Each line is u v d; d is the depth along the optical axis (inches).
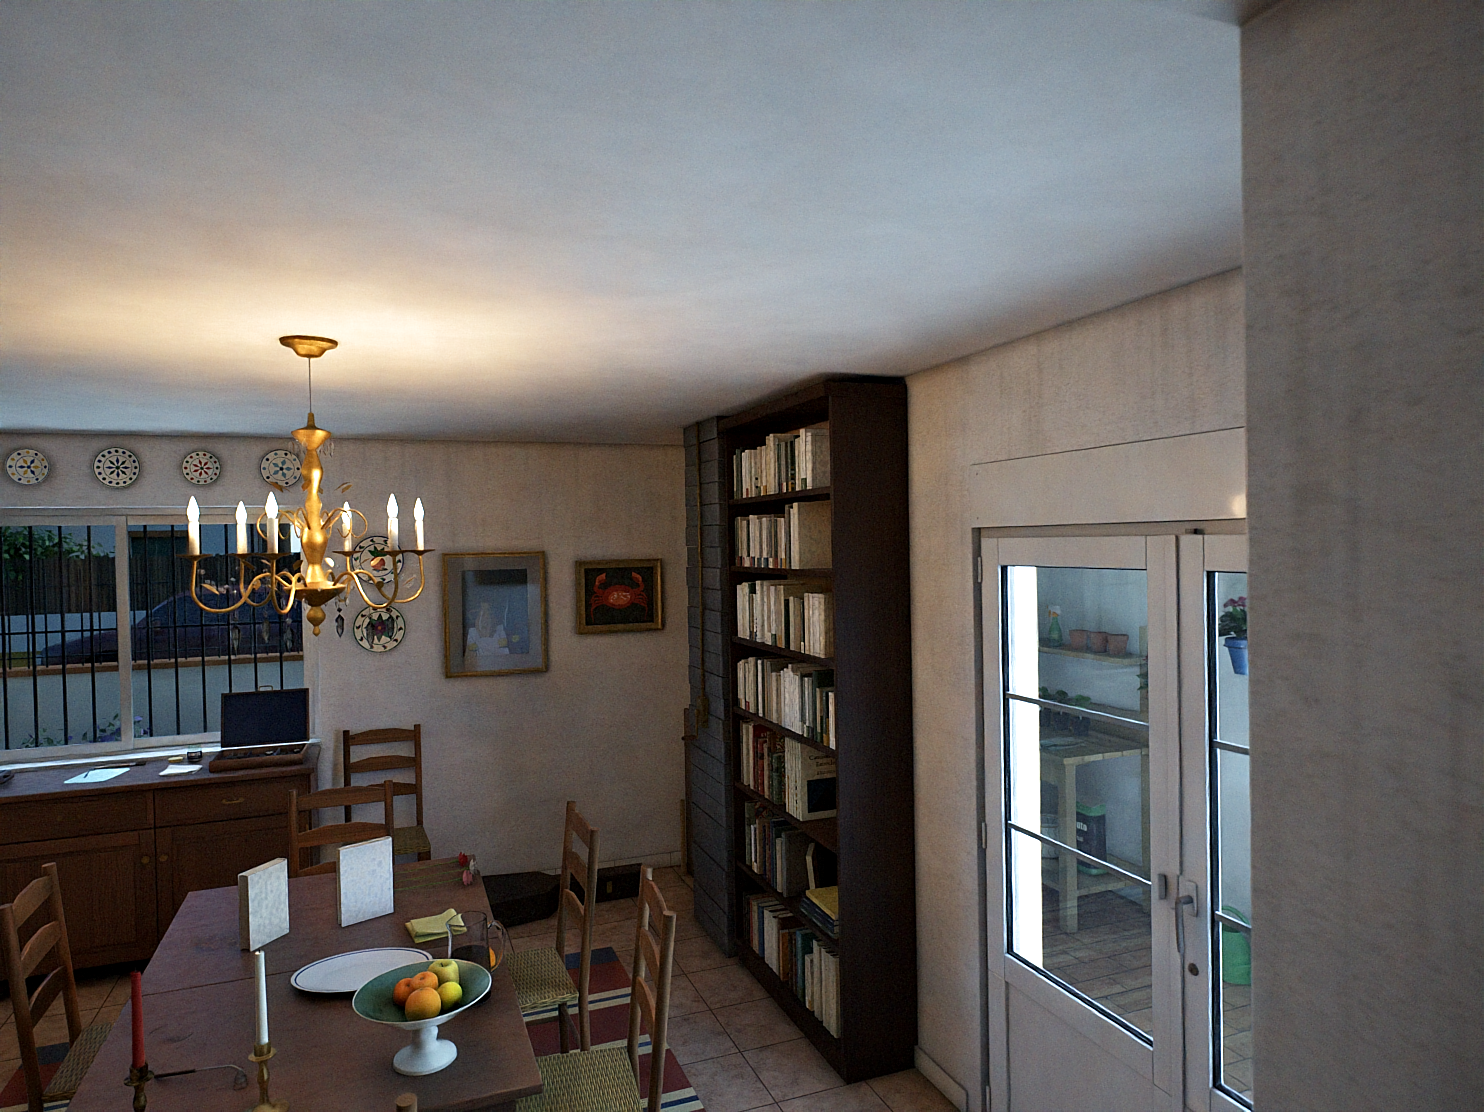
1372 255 30.01
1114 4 39.57
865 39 41.98
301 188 57.96
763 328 99.01
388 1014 81.73
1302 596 32.61
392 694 194.47
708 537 171.71
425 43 41.55
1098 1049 99.28
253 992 95.69
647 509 213.81
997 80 46.01
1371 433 30.19
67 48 41.29
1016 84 46.45
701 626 175.51
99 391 128.99
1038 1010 108.42
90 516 179.22
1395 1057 29.92
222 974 99.89
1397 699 29.61
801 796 141.17
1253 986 34.83
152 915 162.57
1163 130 52.11
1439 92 27.99
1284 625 33.29
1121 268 79.20
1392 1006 29.98
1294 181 32.50
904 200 62.18
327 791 143.36
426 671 196.85
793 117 49.61
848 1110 122.23
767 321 95.87
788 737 146.06
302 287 79.89
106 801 159.90
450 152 53.13
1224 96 48.16
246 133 50.14
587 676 209.09
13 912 97.58
